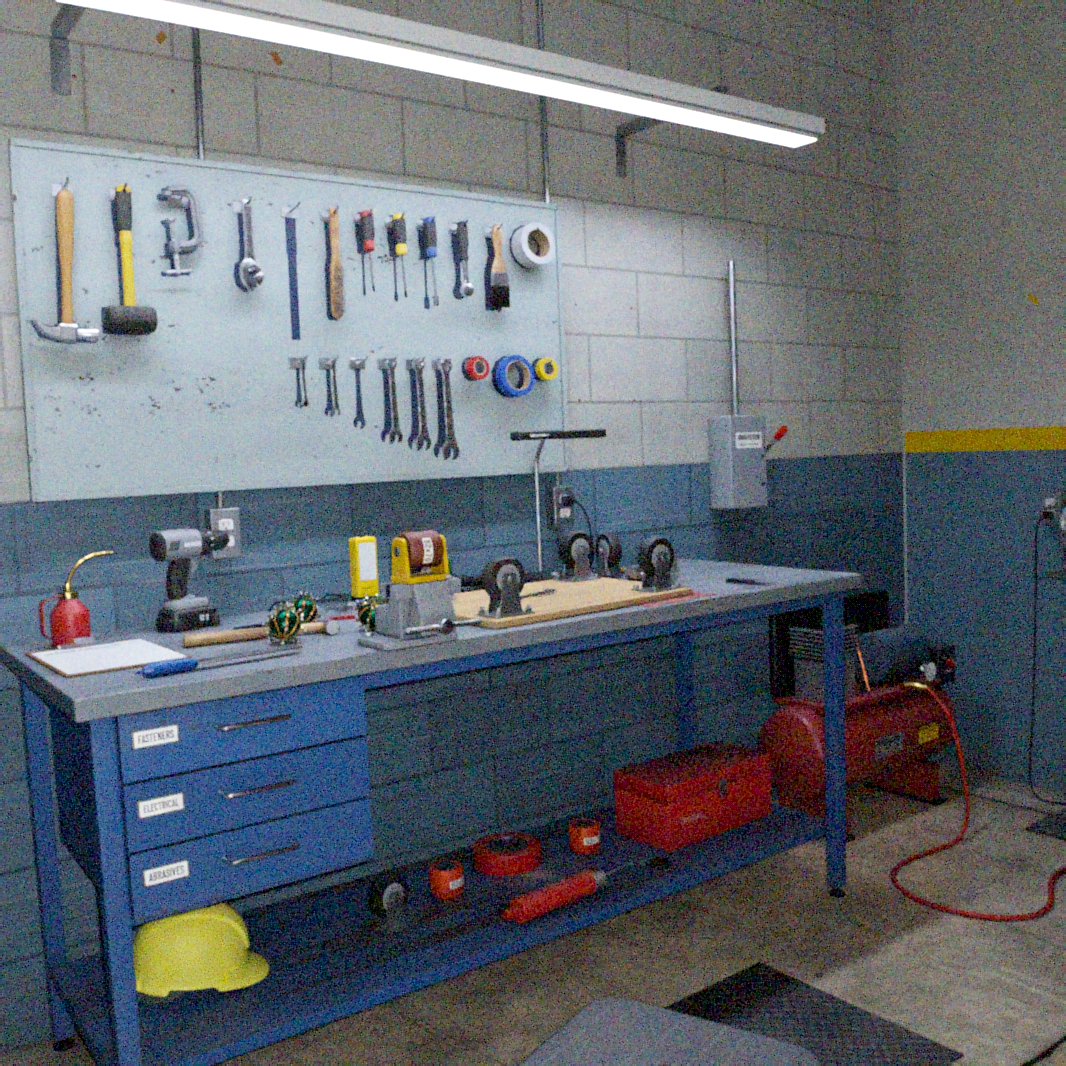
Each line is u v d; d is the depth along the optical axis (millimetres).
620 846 2831
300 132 2595
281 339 2536
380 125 2723
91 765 1739
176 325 2386
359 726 2012
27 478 2258
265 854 1870
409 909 2485
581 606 2338
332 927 2402
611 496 3228
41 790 2229
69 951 2339
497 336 2903
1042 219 3571
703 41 3391
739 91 3495
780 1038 2209
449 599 2013
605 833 2931
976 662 3904
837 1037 2202
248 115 2515
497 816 3021
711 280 3447
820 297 3772
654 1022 1127
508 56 2407
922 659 3626
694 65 3371
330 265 2571
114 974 1760
